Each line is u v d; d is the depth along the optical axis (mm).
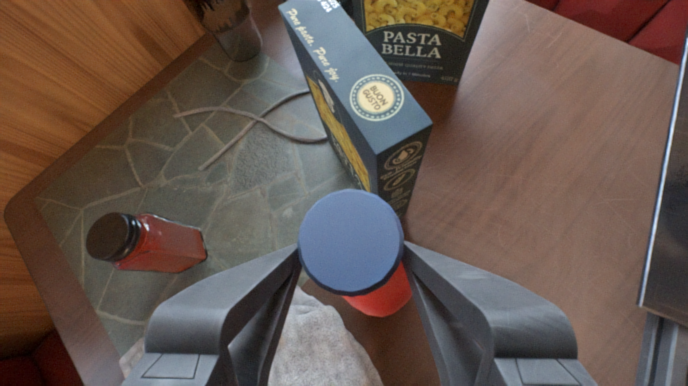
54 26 368
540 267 283
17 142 416
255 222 346
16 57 361
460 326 103
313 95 261
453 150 338
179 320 69
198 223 358
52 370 630
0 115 384
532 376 60
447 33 299
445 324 104
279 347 270
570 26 370
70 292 355
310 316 264
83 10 378
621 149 309
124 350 320
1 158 414
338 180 348
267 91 411
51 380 625
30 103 399
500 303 71
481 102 353
